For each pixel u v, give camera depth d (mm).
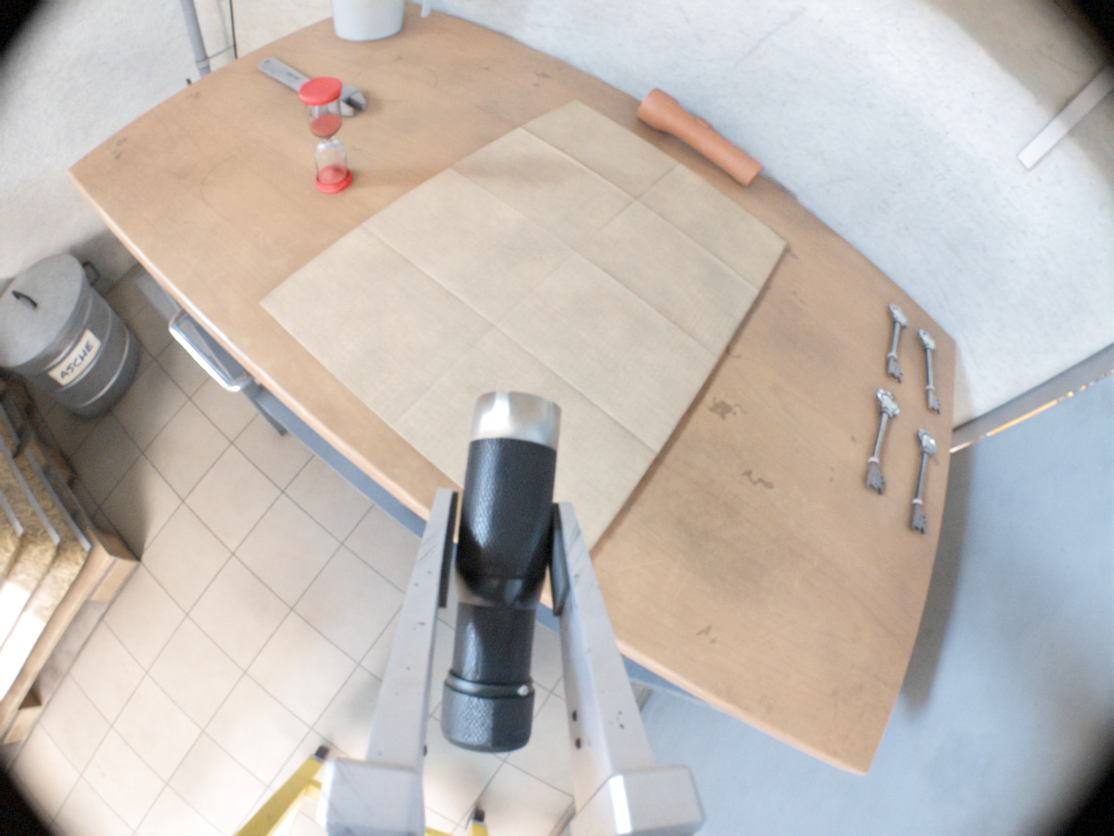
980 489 510
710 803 579
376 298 330
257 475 1030
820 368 411
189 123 370
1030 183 321
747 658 290
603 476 316
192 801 672
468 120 442
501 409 125
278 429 1045
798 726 275
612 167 448
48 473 761
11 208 641
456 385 318
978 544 462
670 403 350
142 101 831
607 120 485
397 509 878
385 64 463
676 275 404
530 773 904
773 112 463
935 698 383
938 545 535
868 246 516
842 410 398
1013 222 363
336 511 1048
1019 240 371
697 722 784
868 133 412
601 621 94
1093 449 340
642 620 287
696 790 58
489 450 122
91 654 731
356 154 391
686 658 283
